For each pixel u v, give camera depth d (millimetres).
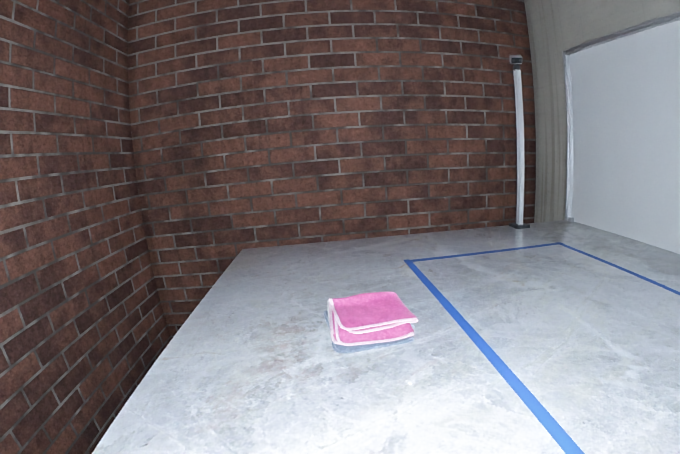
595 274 631
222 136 1301
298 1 1194
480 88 1355
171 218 1356
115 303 1067
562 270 679
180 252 1396
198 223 1375
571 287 586
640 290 519
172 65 1201
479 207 1486
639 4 666
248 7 1178
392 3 1231
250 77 1255
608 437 234
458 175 1440
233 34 1201
